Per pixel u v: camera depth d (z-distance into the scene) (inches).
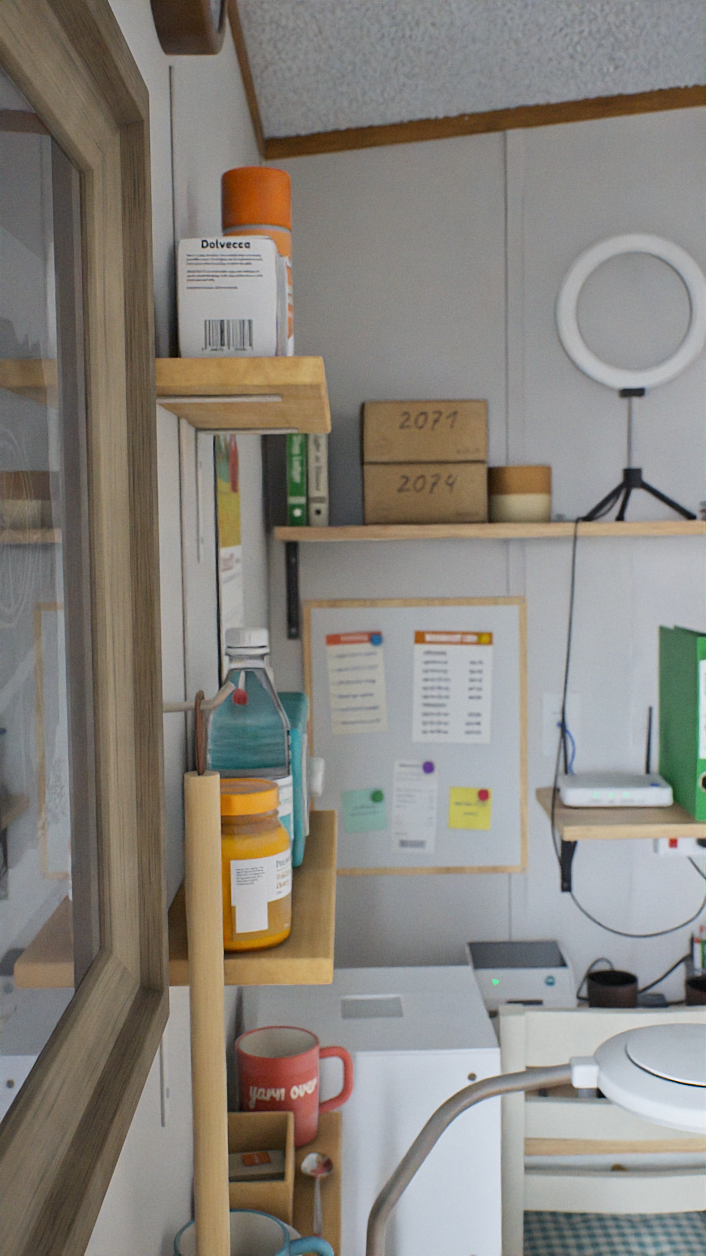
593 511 85.27
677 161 89.90
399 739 92.19
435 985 61.80
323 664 91.74
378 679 91.82
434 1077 54.31
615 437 91.27
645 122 89.68
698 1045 40.88
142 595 25.14
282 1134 47.81
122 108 23.59
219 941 32.04
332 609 91.46
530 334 90.69
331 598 91.93
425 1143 40.55
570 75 84.21
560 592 92.05
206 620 50.19
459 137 89.65
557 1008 70.54
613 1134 70.70
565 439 91.25
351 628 91.57
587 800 84.77
